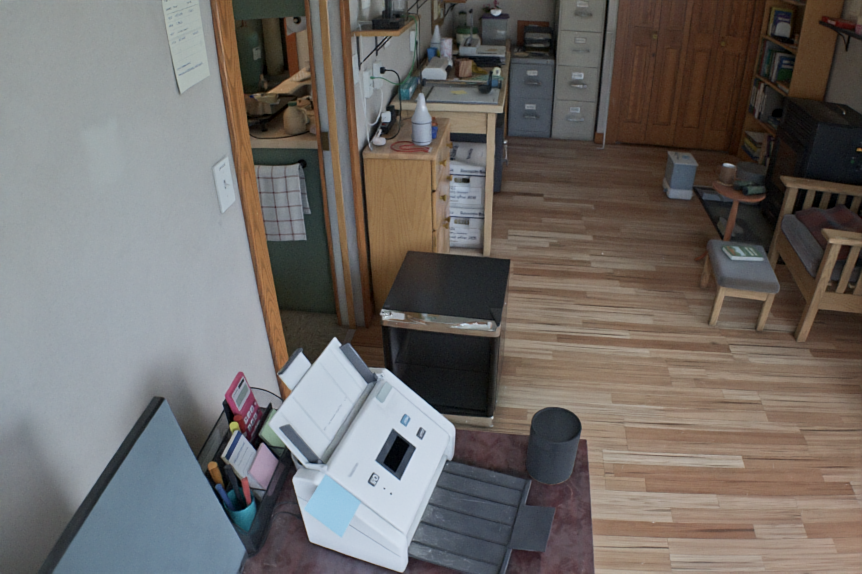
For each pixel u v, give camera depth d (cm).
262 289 156.4
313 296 289.6
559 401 239.7
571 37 466.8
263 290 156.9
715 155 488.6
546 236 360.5
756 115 444.9
